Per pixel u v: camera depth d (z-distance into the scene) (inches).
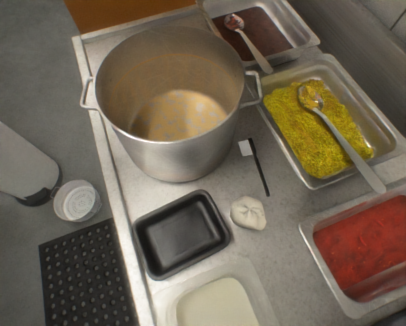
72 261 52.68
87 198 58.79
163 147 15.80
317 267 19.22
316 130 23.70
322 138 23.54
